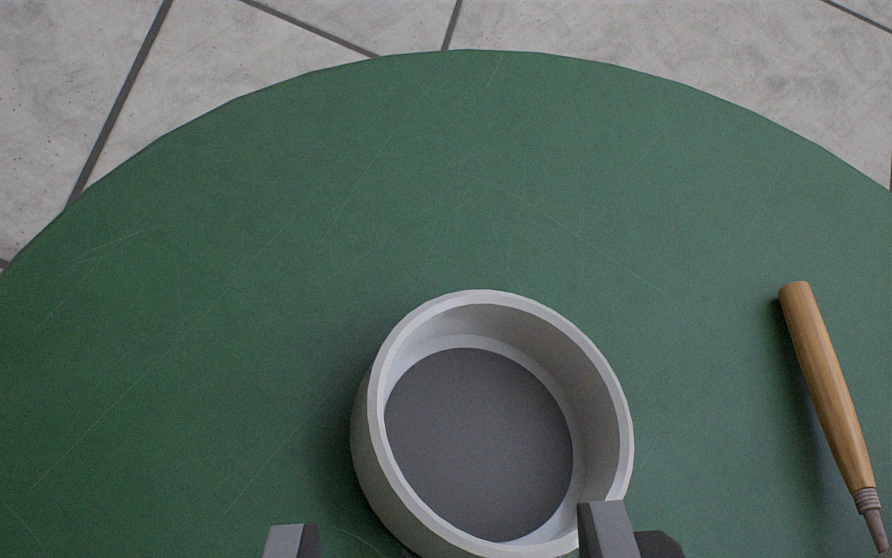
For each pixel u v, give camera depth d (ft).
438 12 5.144
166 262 1.692
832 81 5.753
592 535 0.608
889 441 1.975
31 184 4.235
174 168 1.756
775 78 5.638
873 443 1.963
